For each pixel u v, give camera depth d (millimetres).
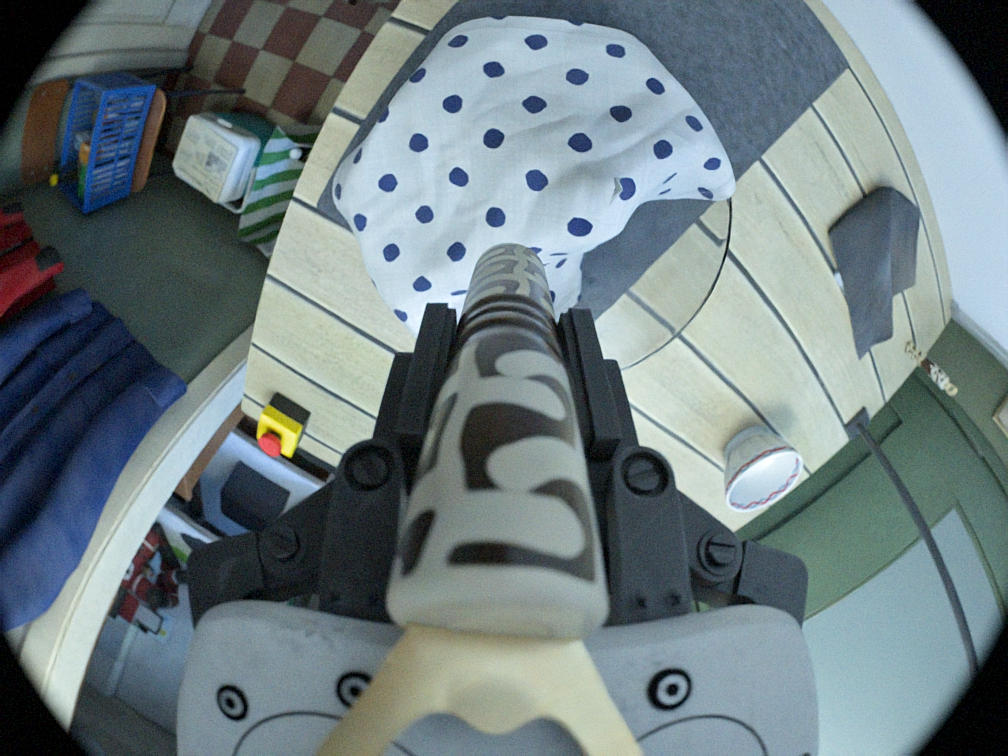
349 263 396
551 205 184
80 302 360
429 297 256
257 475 1727
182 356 605
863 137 220
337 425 549
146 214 705
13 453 160
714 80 240
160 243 703
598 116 161
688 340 423
